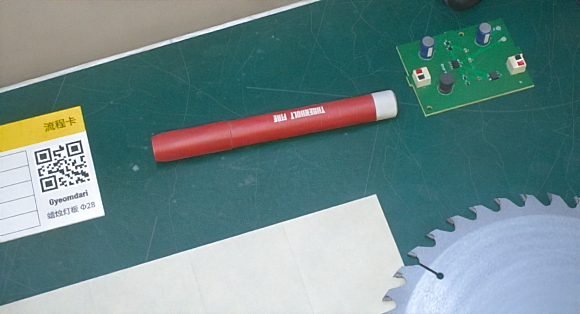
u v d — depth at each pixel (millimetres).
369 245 578
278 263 574
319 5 654
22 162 604
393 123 614
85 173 600
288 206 590
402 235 581
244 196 593
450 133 611
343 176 598
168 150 593
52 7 617
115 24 648
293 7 653
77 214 588
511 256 572
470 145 607
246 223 586
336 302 563
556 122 613
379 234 581
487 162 602
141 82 629
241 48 639
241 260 575
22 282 571
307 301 564
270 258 575
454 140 609
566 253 572
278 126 598
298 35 643
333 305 563
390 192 593
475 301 560
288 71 631
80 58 664
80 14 630
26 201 592
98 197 593
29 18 618
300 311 561
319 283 568
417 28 645
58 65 663
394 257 575
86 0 622
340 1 655
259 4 679
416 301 560
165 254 577
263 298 565
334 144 608
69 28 637
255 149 607
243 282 569
